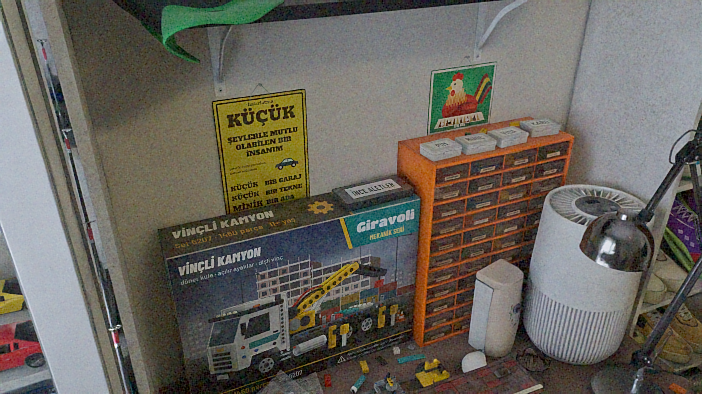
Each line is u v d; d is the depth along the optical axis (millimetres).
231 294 1166
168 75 1052
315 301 1274
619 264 991
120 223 1137
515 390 1139
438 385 1150
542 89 1466
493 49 1344
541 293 1346
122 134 1063
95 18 962
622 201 1339
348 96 1232
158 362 1324
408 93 1295
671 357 1742
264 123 1170
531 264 1389
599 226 1016
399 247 1312
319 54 1161
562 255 1263
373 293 1341
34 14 910
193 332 1167
